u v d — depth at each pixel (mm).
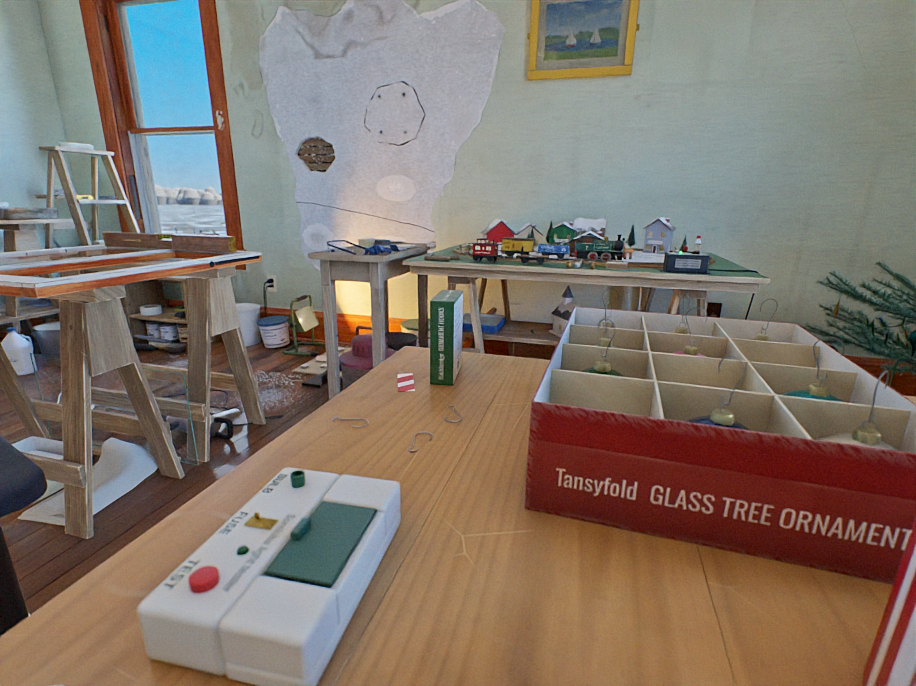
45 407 1719
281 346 3138
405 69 2652
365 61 2701
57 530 1391
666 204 2475
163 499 1541
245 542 253
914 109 2100
